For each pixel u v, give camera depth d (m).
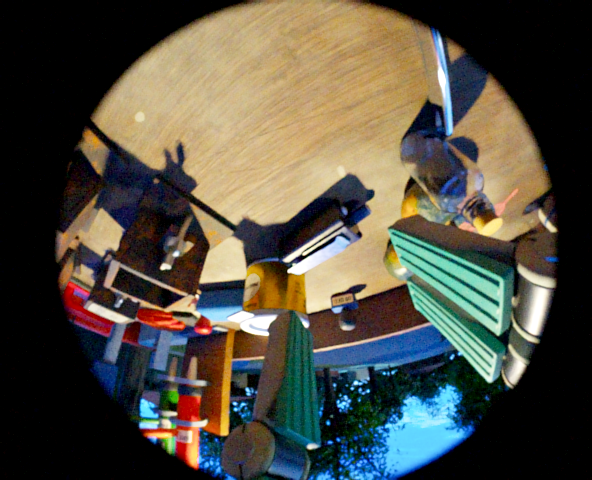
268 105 0.118
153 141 0.124
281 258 0.208
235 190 0.173
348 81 0.108
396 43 0.085
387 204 0.198
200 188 0.166
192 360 0.429
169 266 0.141
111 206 0.165
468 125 0.126
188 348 0.573
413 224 0.058
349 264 0.287
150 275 0.144
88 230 0.181
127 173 0.140
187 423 0.302
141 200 0.166
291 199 0.186
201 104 0.110
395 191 0.185
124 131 0.110
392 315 0.348
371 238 0.242
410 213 0.166
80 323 1.066
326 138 0.141
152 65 0.081
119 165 0.125
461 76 0.095
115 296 0.235
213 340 0.525
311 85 0.109
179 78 0.093
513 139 0.129
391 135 0.139
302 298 0.244
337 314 0.414
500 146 0.137
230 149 0.141
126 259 0.130
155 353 0.653
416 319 0.319
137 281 0.188
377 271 0.311
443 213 0.145
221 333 0.523
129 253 0.134
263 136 0.136
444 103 0.095
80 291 0.295
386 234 0.238
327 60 0.096
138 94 0.093
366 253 0.267
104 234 0.196
